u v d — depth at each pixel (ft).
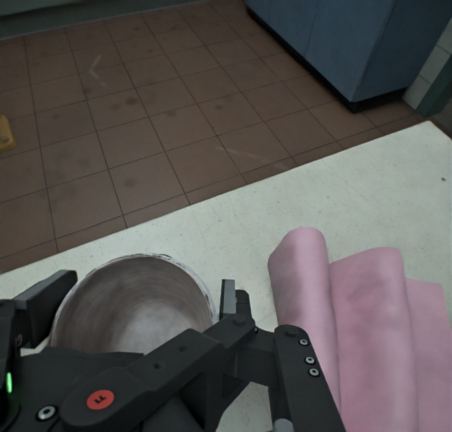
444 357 0.598
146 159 4.132
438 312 0.649
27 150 4.152
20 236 3.426
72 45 5.661
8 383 0.225
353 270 0.598
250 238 0.742
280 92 5.059
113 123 4.503
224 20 6.381
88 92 4.889
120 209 3.677
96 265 0.689
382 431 0.419
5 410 0.203
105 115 4.595
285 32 5.323
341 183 0.848
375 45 3.768
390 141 0.950
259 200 0.805
